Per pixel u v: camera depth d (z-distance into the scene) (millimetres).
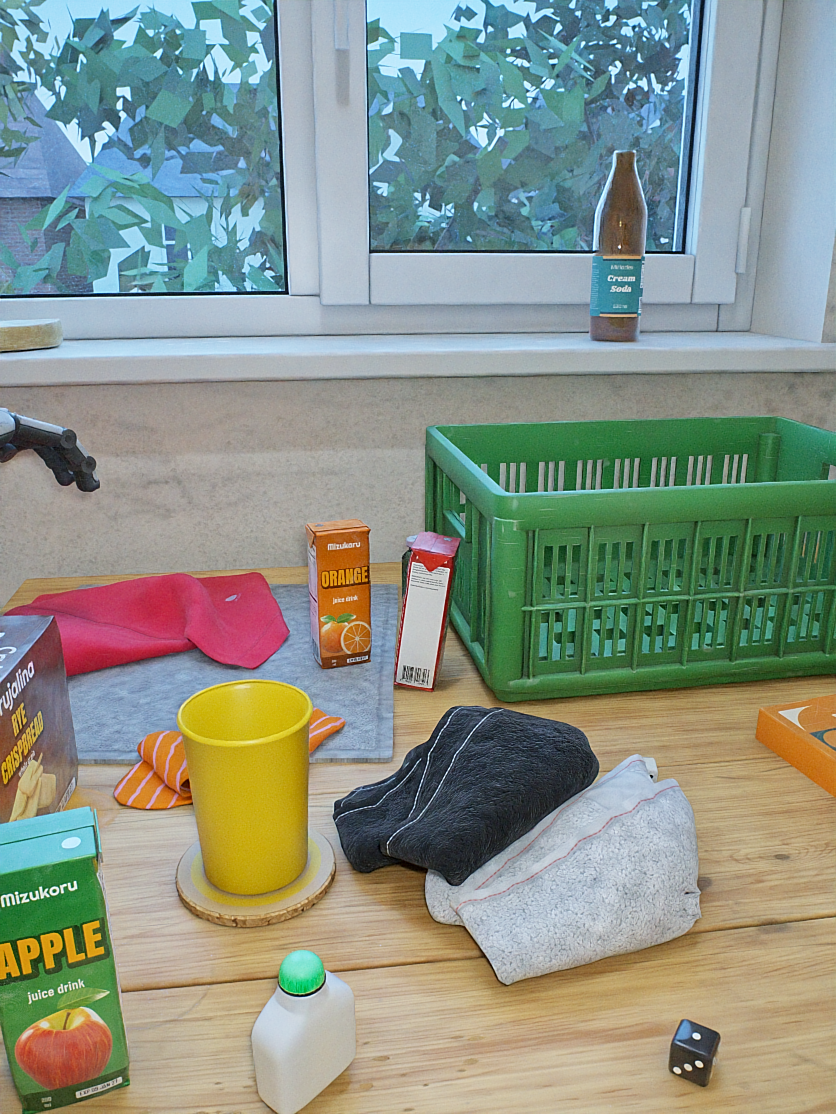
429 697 713
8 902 326
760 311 1189
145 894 489
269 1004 354
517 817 462
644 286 1154
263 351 944
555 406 1036
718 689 725
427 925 467
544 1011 412
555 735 501
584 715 684
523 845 476
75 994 348
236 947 451
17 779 487
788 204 1108
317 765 617
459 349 965
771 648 728
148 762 604
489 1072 380
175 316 1107
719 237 1147
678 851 454
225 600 890
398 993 423
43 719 529
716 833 541
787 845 529
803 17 1050
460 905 443
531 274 1129
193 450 995
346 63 1024
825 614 727
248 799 454
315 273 1114
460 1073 380
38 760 519
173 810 565
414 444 1027
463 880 450
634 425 947
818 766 589
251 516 1028
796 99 1076
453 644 811
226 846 467
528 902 442
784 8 1089
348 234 1084
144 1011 412
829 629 725
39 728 522
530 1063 385
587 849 453
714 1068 377
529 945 422
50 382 913
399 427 1019
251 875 472
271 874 476
